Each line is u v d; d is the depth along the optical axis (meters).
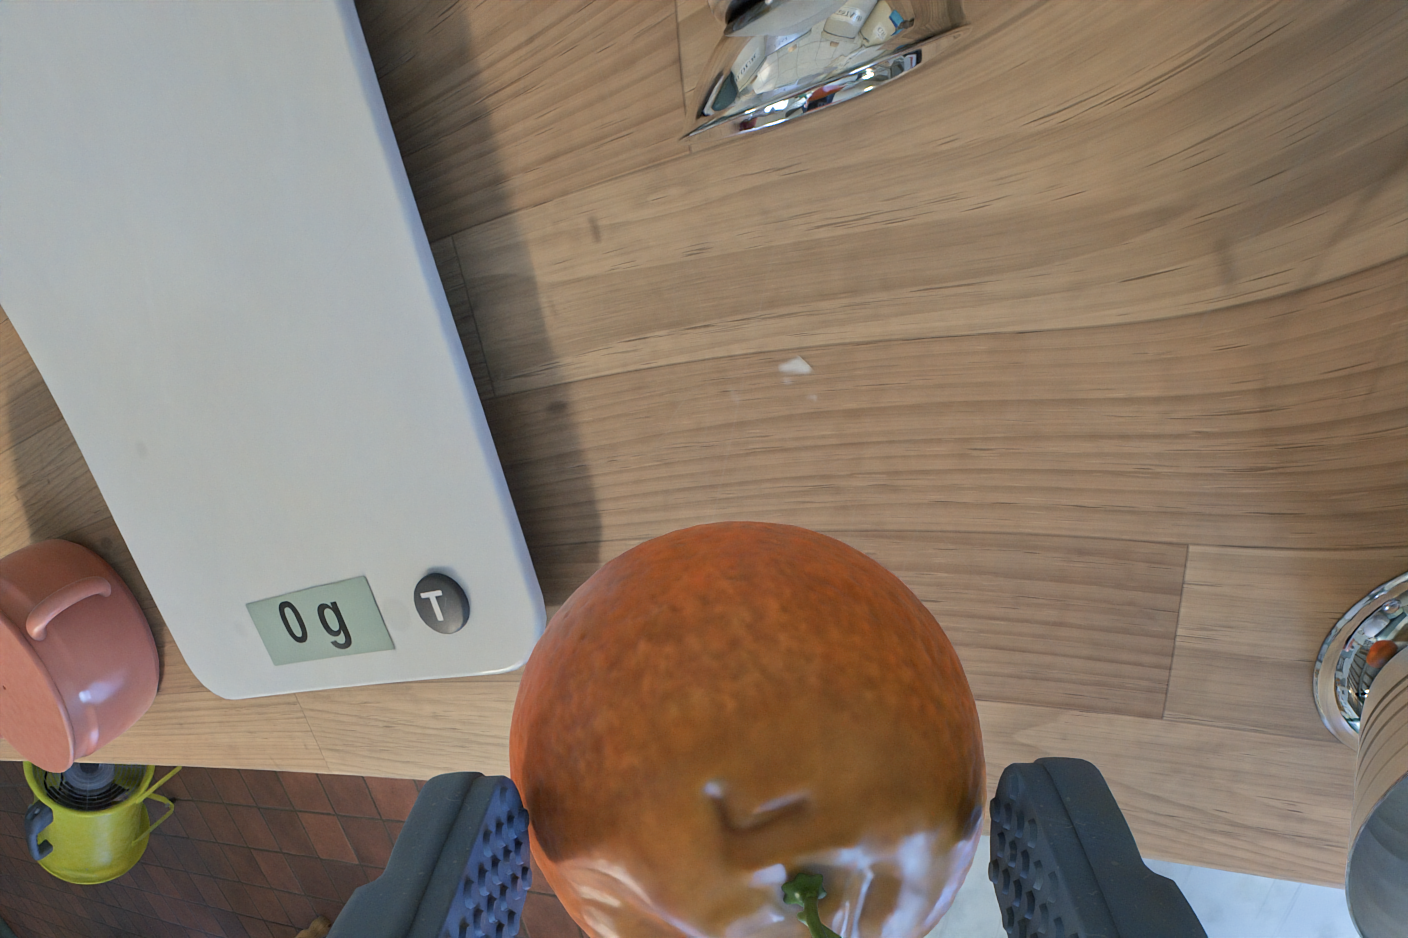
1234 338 0.114
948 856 0.095
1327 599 0.132
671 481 0.184
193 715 0.345
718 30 0.117
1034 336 0.128
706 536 0.097
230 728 0.338
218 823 2.310
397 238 0.149
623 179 0.138
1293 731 0.152
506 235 0.155
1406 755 0.096
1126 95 0.104
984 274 0.125
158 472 0.227
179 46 0.140
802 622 0.086
